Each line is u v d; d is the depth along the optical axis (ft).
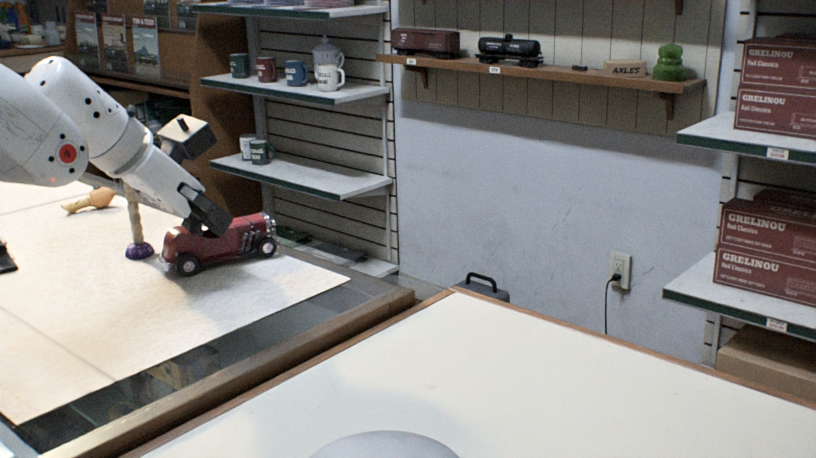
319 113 11.032
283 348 2.986
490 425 2.585
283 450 2.479
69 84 2.887
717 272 6.954
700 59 7.329
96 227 4.196
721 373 2.865
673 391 2.758
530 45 8.076
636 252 8.358
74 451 2.467
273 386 2.844
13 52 13.271
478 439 2.514
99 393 5.803
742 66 6.347
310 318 3.936
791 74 6.124
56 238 4.047
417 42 9.013
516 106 8.824
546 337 3.154
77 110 2.929
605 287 8.731
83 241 3.997
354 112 10.562
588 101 8.213
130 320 3.131
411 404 2.713
